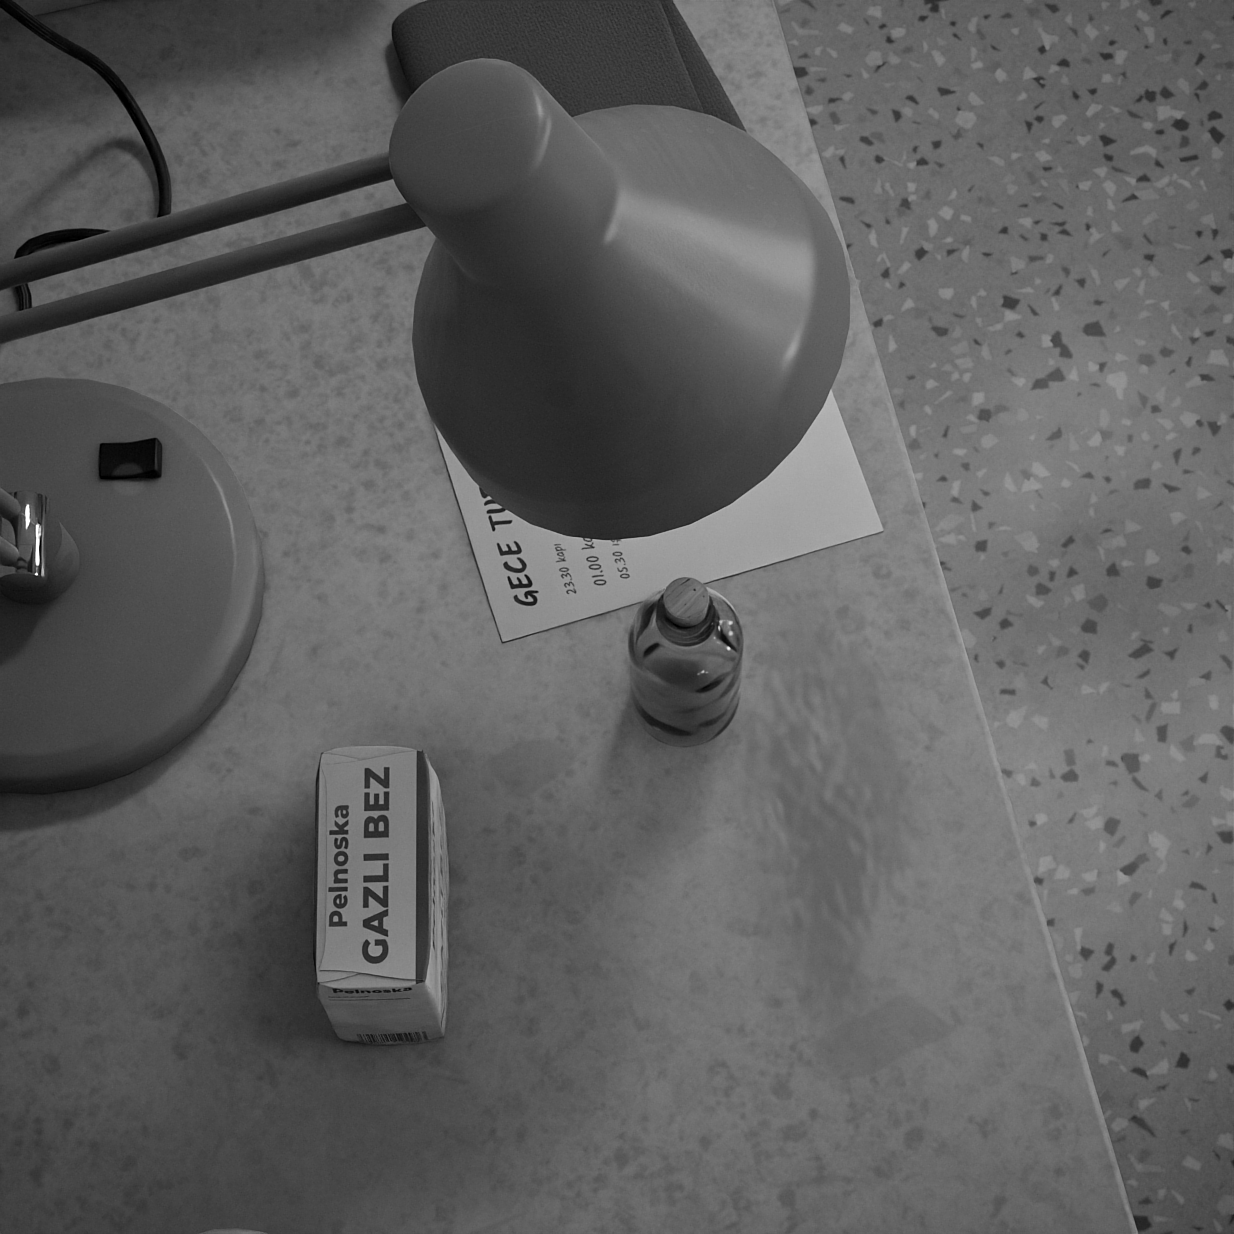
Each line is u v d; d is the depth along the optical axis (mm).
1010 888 1016
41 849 1028
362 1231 976
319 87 1142
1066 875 1864
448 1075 995
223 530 1047
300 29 1152
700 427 832
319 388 1093
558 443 837
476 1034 1001
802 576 1061
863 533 1066
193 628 1033
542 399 829
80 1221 979
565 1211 978
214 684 1031
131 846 1028
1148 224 2037
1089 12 2102
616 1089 993
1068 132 2066
